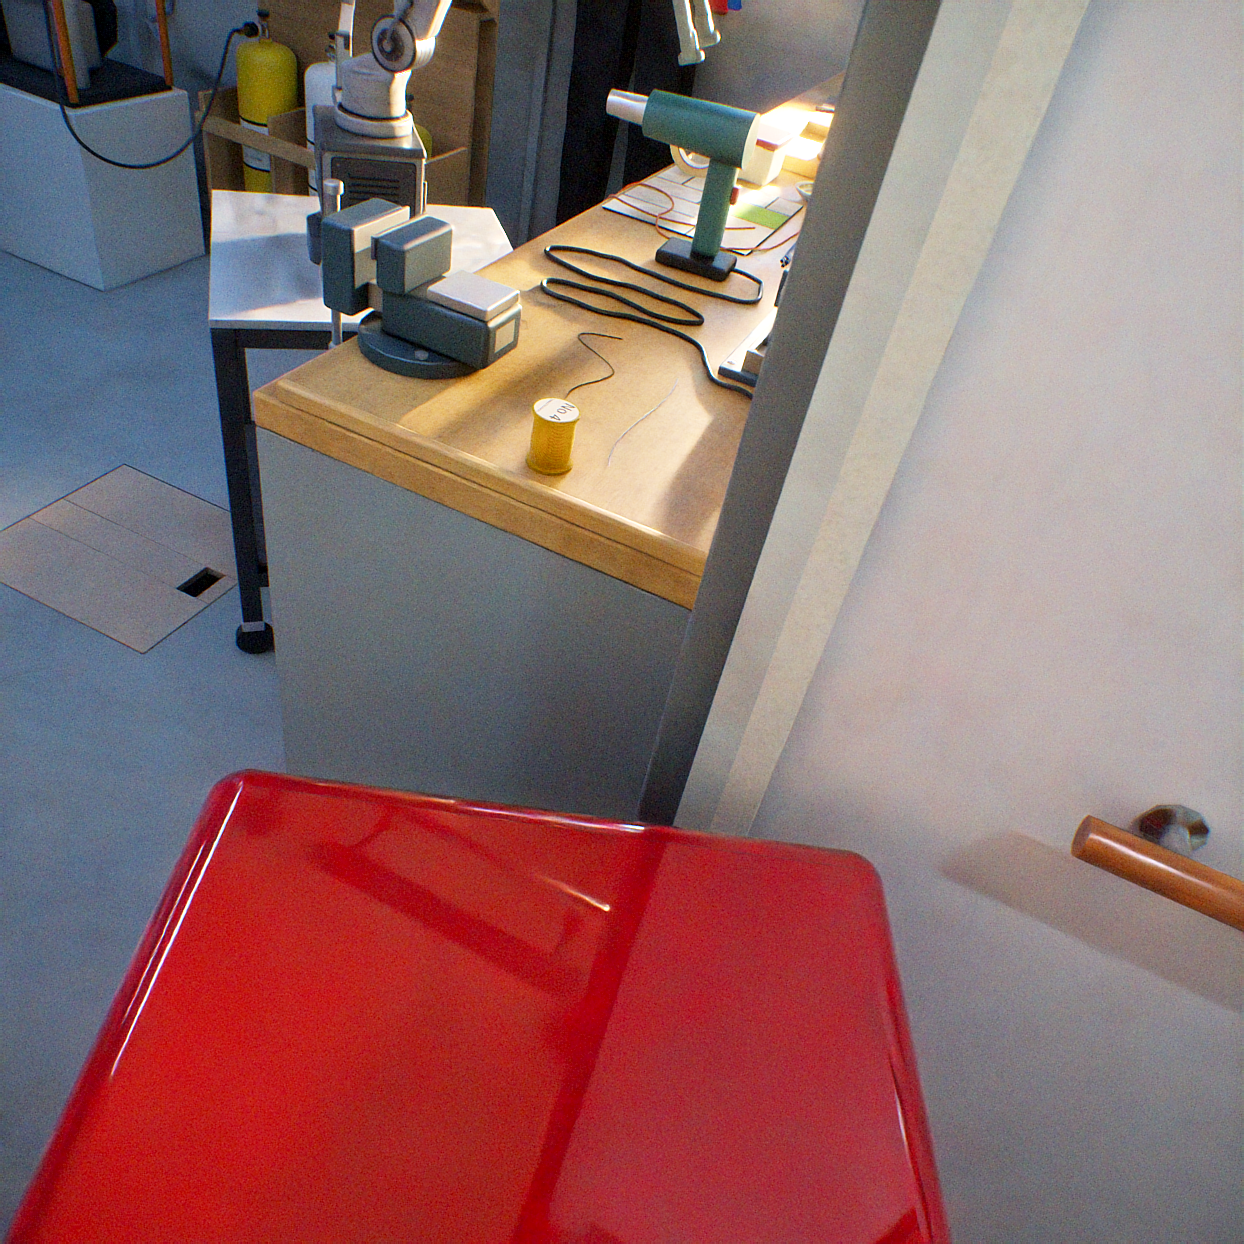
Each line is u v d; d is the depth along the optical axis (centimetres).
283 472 102.0
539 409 92.7
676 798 84.1
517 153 338.2
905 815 74.9
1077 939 74.6
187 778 167.5
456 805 66.6
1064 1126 87.4
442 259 106.6
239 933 56.9
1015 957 78.4
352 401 99.3
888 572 63.9
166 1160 47.5
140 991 53.5
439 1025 54.9
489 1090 52.7
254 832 62.1
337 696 120.2
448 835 64.5
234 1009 53.6
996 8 42.8
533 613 98.2
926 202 48.2
